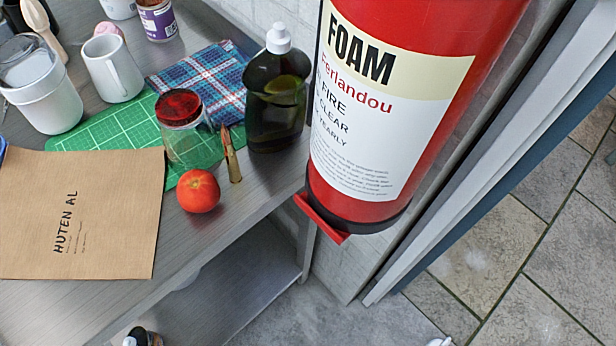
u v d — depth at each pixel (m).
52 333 0.434
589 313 1.369
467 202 0.596
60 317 0.445
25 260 0.476
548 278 1.443
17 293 0.455
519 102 0.532
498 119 0.579
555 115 0.427
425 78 0.239
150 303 0.494
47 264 0.476
